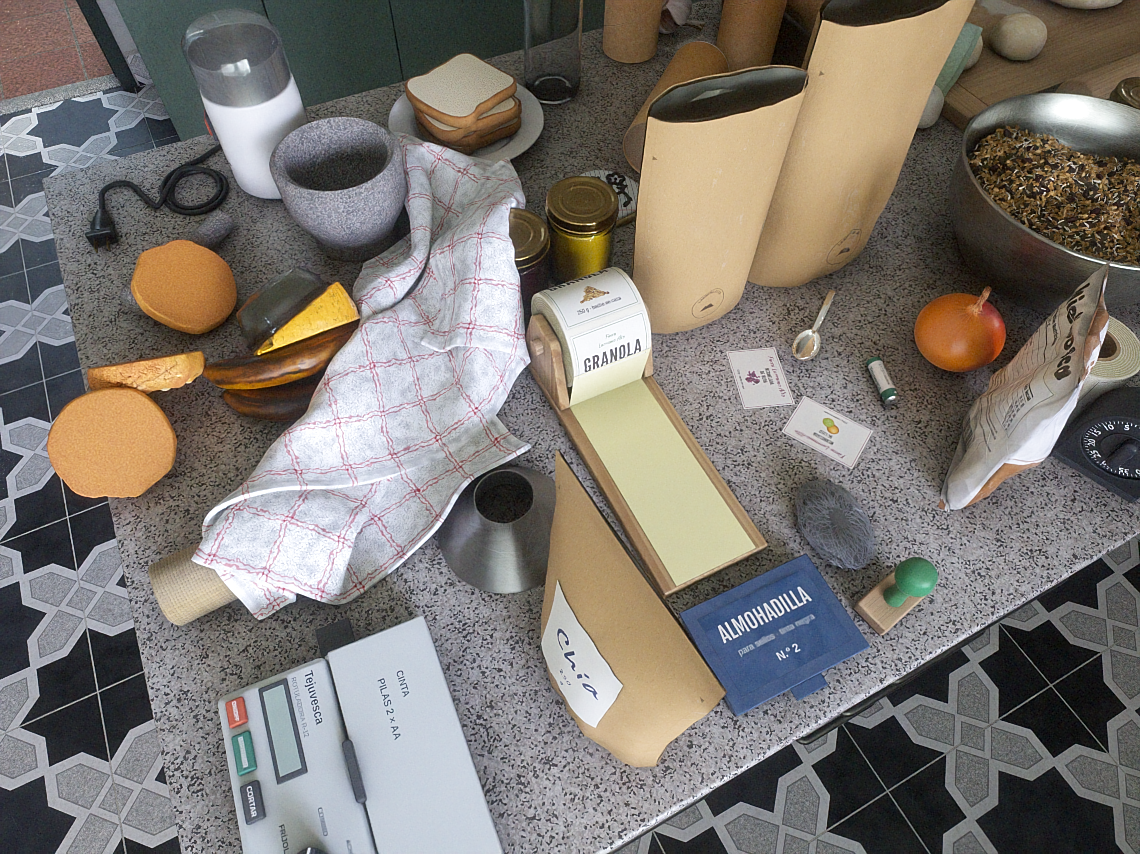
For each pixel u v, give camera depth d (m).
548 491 0.641
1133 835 1.322
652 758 0.519
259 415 0.676
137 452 0.634
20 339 1.886
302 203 0.724
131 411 0.630
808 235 0.735
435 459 0.667
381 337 0.681
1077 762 1.386
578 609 0.435
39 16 2.694
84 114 2.387
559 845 0.512
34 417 1.760
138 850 1.284
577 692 0.476
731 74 0.603
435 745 0.504
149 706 1.412
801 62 0.973
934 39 0.609
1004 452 0.597
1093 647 1.504
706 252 0.674
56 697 1.418
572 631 0.446
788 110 0.594
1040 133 0.829
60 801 1.323
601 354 0.644
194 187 0.870
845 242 0.761
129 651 1.467
